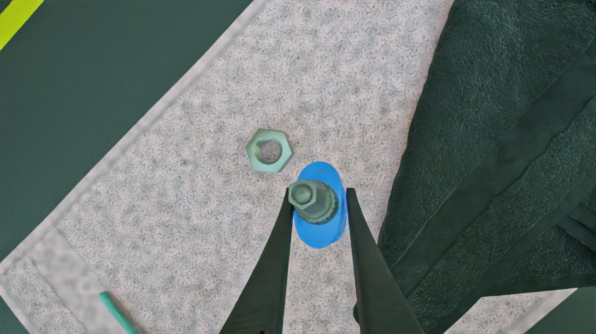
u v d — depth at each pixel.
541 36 0.243
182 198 0.293
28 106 0.318
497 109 0.250
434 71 0.250
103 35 0.306
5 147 0.322
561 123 0.237
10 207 0.322
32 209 0.319
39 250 0.313
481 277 0.253
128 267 0.301
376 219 0.271
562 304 0.256
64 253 0.310
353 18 0.271
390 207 0.254
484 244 0.253
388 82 0.268
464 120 0.250
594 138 0.235
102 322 0.306
